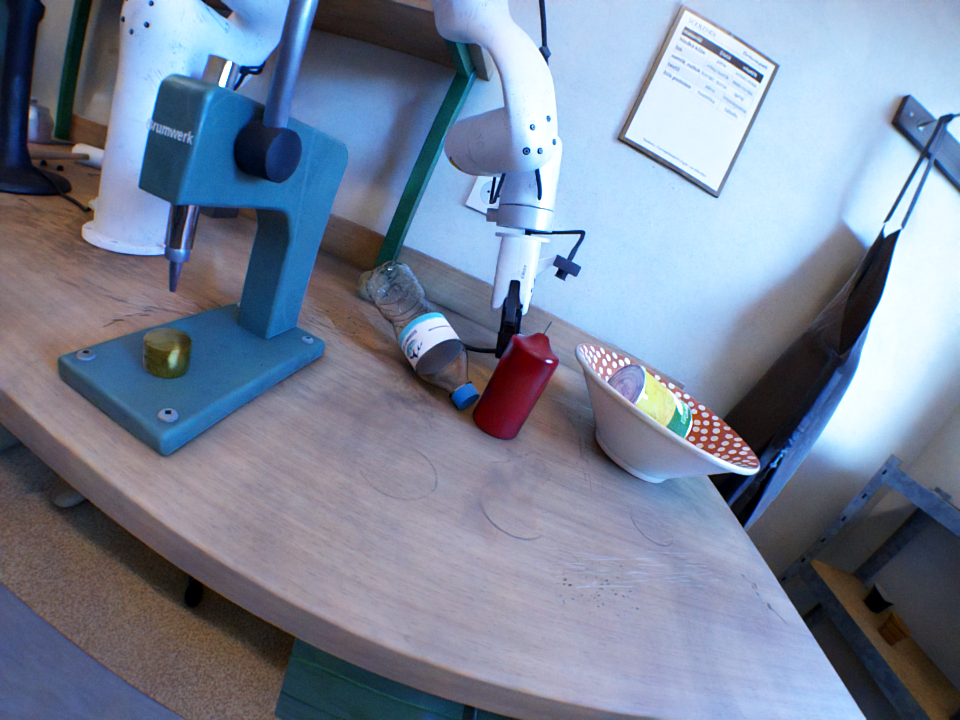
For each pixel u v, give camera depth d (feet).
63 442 0.455
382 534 0.663
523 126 1.046
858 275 1.849
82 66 2.082
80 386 0.532
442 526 0.751
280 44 0.457
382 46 1.896
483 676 0.478
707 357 2.299
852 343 1.786
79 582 1.578
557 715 0.499
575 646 0.584
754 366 2.267
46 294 0.701
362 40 1.884
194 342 0.800
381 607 0.524
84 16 1.826
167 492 0.503
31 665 1.339
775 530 2.684
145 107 0.922
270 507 0.594
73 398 0.529
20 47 0.880
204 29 0.918
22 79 0.944
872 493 1.977
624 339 2.342
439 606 0.570
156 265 1.141
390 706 0.751
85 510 1.955
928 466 2.152
